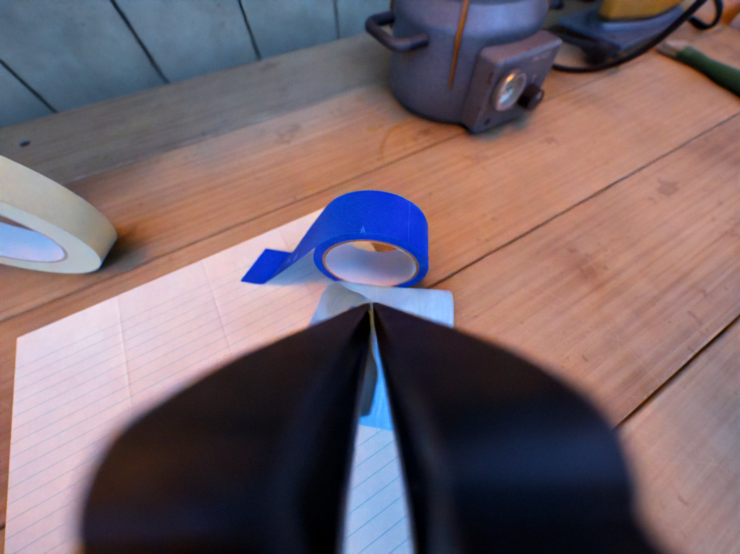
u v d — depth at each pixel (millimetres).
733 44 403
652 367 182
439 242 230
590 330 194
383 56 383
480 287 210
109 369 179
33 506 146
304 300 203
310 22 398
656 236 234
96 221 182
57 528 141
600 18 383
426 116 307
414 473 56
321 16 399
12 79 301
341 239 147
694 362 184
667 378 179
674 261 222
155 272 216
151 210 246
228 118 313
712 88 346
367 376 91
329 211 161
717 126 310
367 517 144
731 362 183
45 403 170
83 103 343
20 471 153
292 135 298
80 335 190
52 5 278
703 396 173
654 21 382
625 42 367
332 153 284
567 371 180
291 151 286
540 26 252
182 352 185
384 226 143
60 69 313
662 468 155
